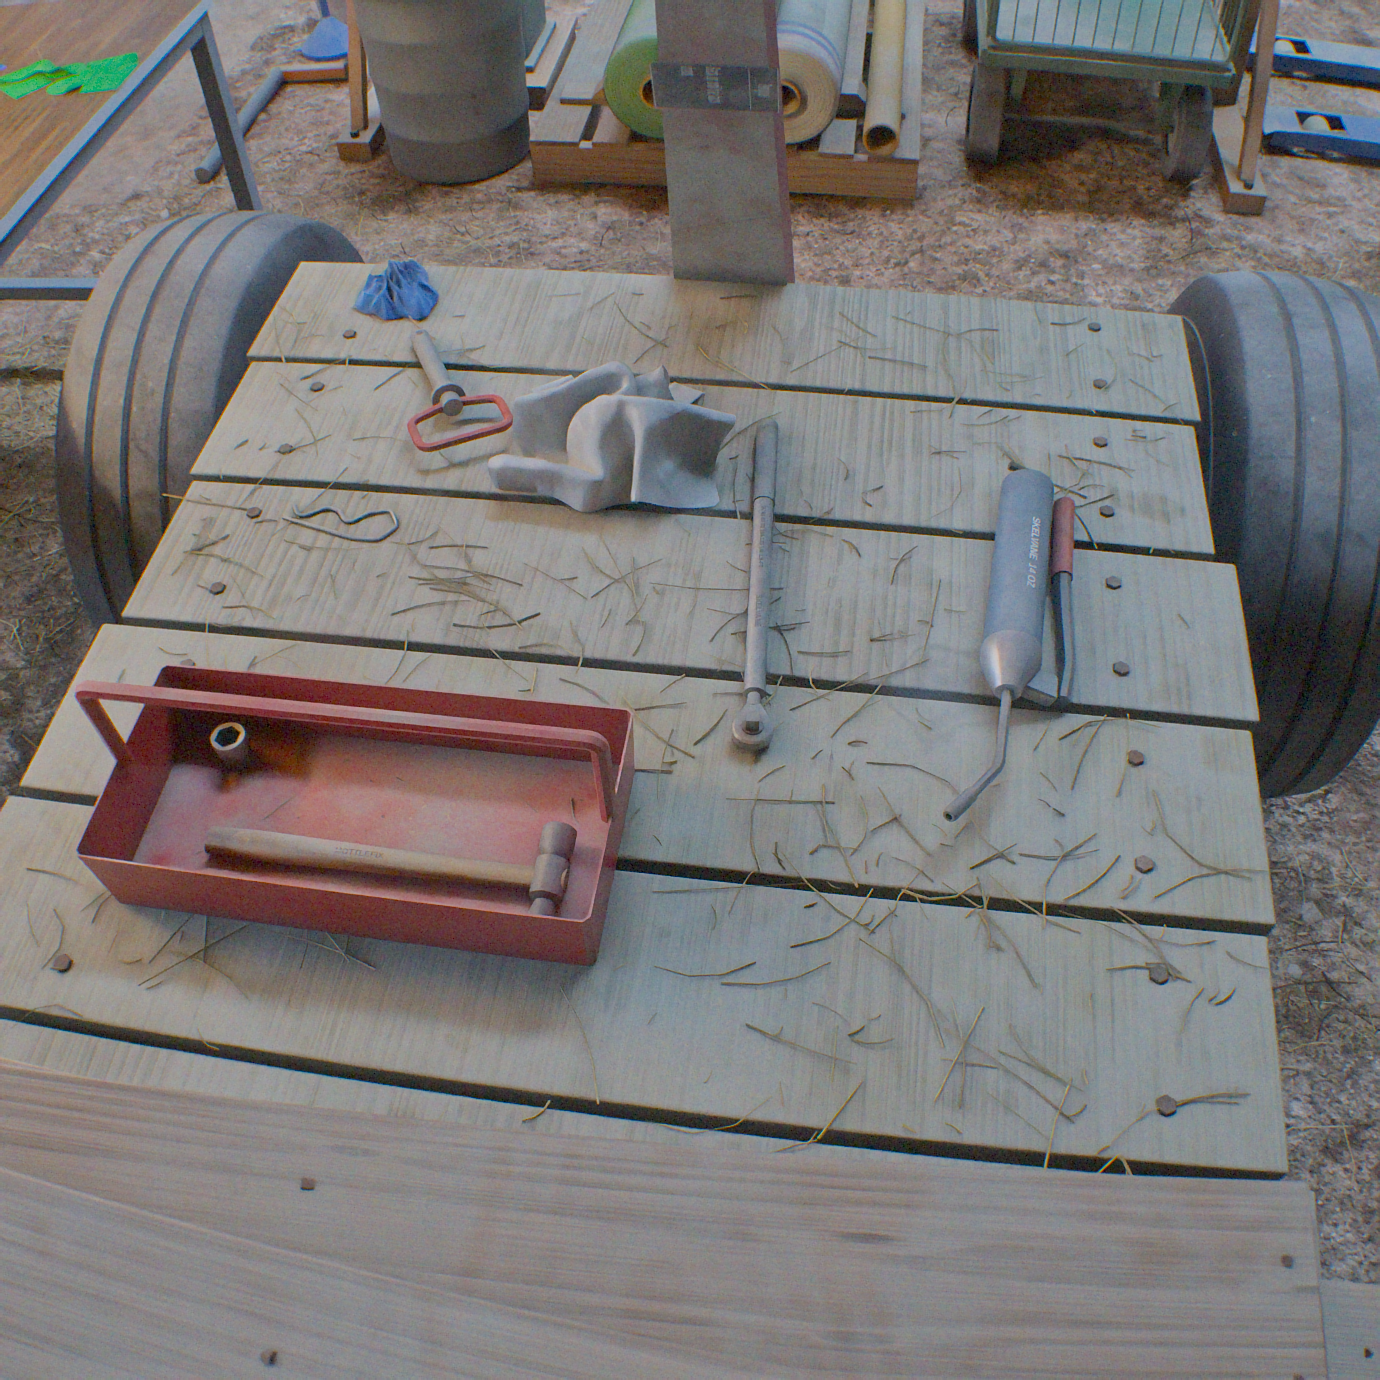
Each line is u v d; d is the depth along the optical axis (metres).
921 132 3.464
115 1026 1.089
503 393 1.579
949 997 1.079
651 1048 1.063
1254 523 1.560
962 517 1.421
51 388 2.925
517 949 1.101
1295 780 1.786
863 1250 0.604
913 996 1.081
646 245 3.160
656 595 1.366
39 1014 1.100
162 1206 0.626
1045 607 1.338
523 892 1.152
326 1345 0.469
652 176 3.282
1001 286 3.012
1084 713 1.271
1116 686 1.272
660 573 1.385
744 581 1.374
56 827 1.215
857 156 3.170
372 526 1.446
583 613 1.355
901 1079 1.037
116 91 2.000
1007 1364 0.568
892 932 1.119
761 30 1.269
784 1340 0.580
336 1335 0.471
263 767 1.245
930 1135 1.008
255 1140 0.646
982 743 1.236
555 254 3.151
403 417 1.560
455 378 1.601
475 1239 0.613
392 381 1.604
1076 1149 0.994
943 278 3.037
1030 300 2.976
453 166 3.322
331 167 3.473
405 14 2.967
